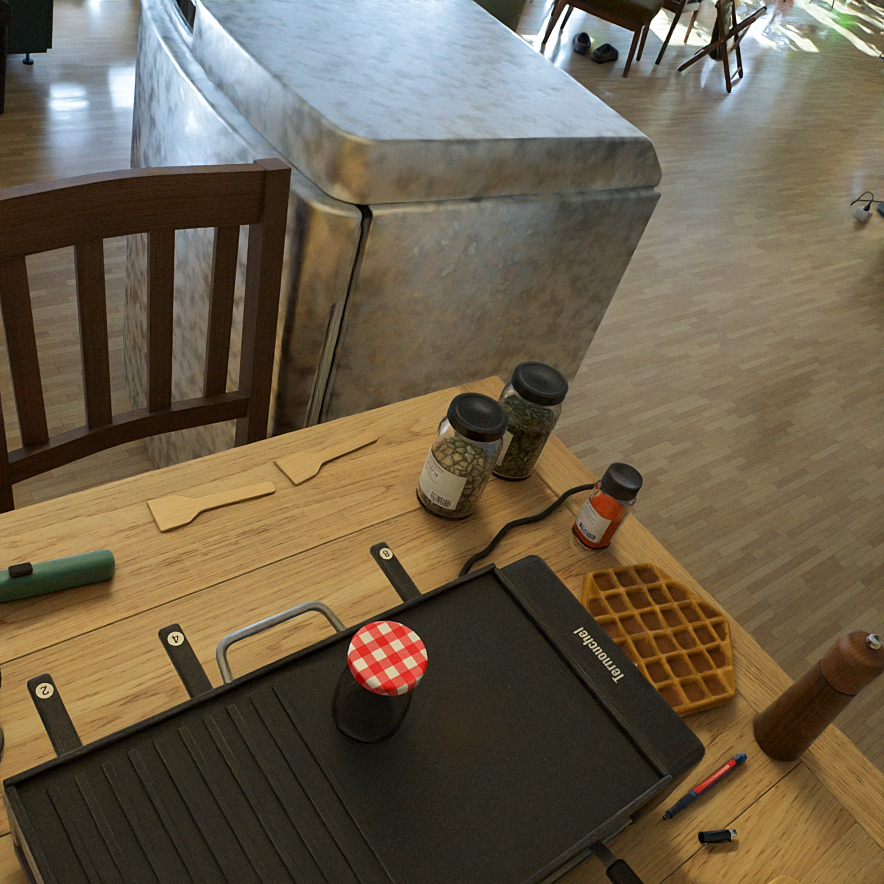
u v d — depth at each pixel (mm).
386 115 1181
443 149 1182
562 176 1343
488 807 648
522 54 1512
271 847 586
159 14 1460
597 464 2325
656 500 2284
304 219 1170
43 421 1120
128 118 2967
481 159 1231
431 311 1374
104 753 599
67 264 2324
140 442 1950
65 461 1168
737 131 4586
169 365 1200
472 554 974
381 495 1001
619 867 690
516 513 1040
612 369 2668
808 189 4257
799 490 2484
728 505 2350
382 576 918
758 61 5763
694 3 5154
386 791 636
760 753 887
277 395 1365
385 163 1147
